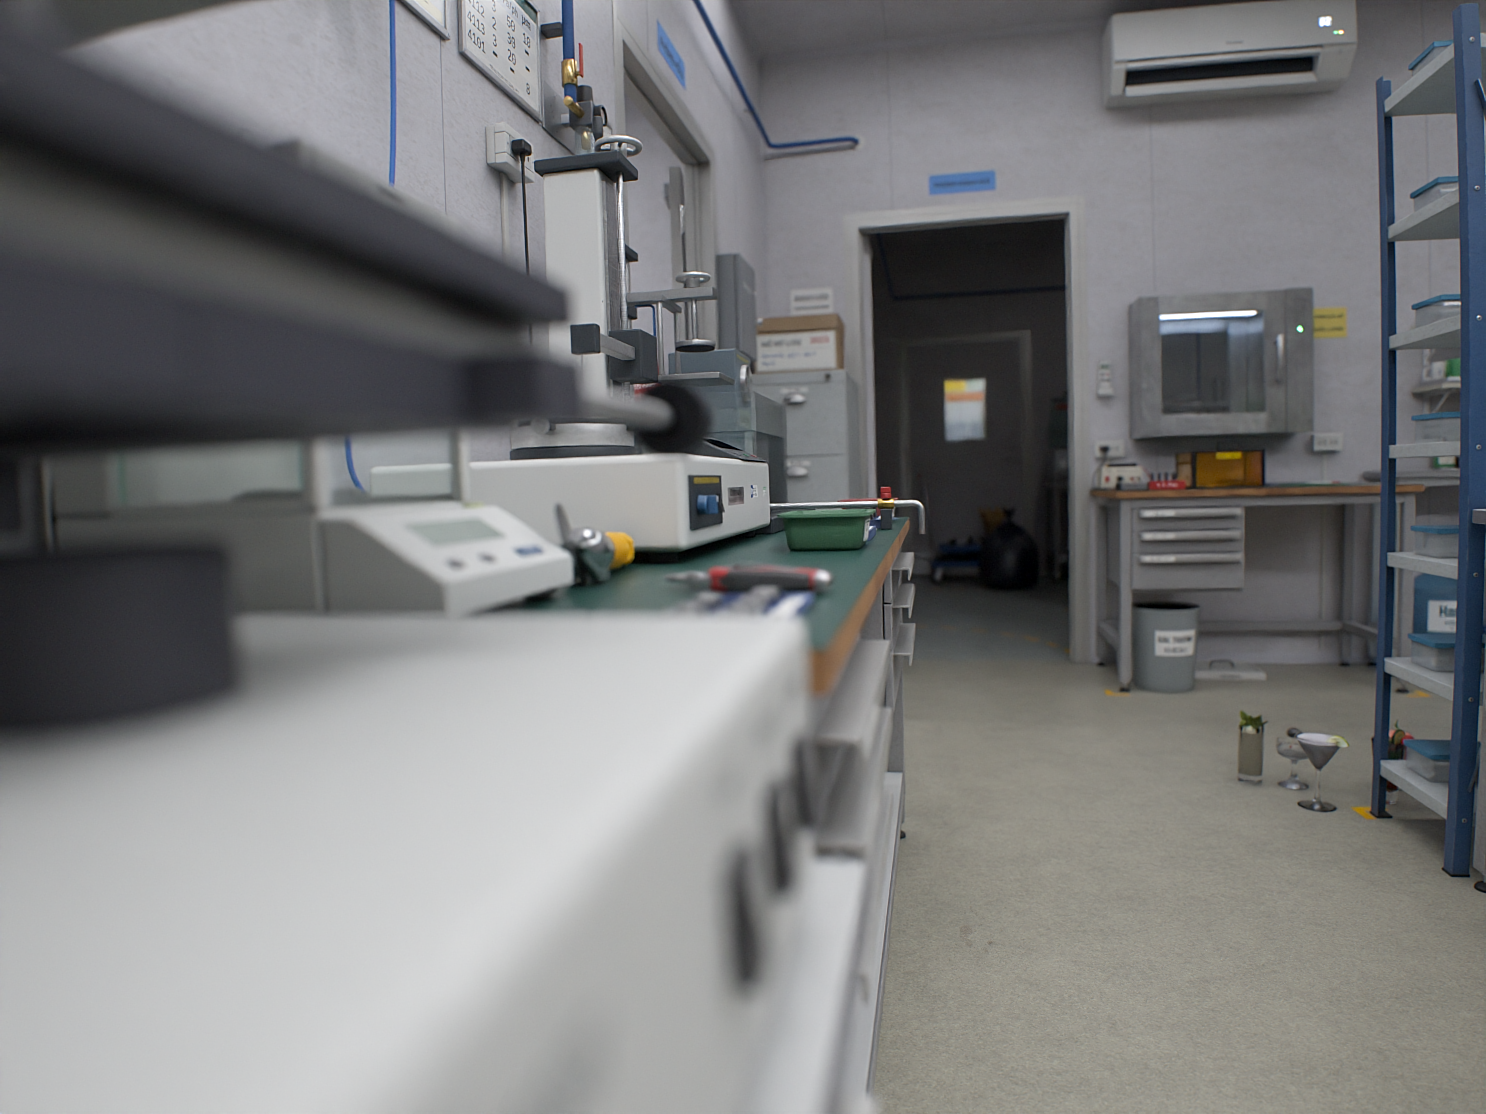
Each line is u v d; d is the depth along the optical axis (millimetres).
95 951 119
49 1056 95
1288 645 3883
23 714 228
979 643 4654
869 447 4326
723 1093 247
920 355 7800
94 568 235
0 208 159
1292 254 3758
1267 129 3738
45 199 168
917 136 4051
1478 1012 1323
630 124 4327
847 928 420
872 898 712
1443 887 1743
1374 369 3724
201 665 262
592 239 1451
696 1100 219
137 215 189
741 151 3757
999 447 7720
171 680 252
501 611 689
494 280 312
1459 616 1768
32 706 228
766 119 4188
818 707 611
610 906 165
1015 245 7564
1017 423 7673
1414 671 1960
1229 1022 1356
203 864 149
